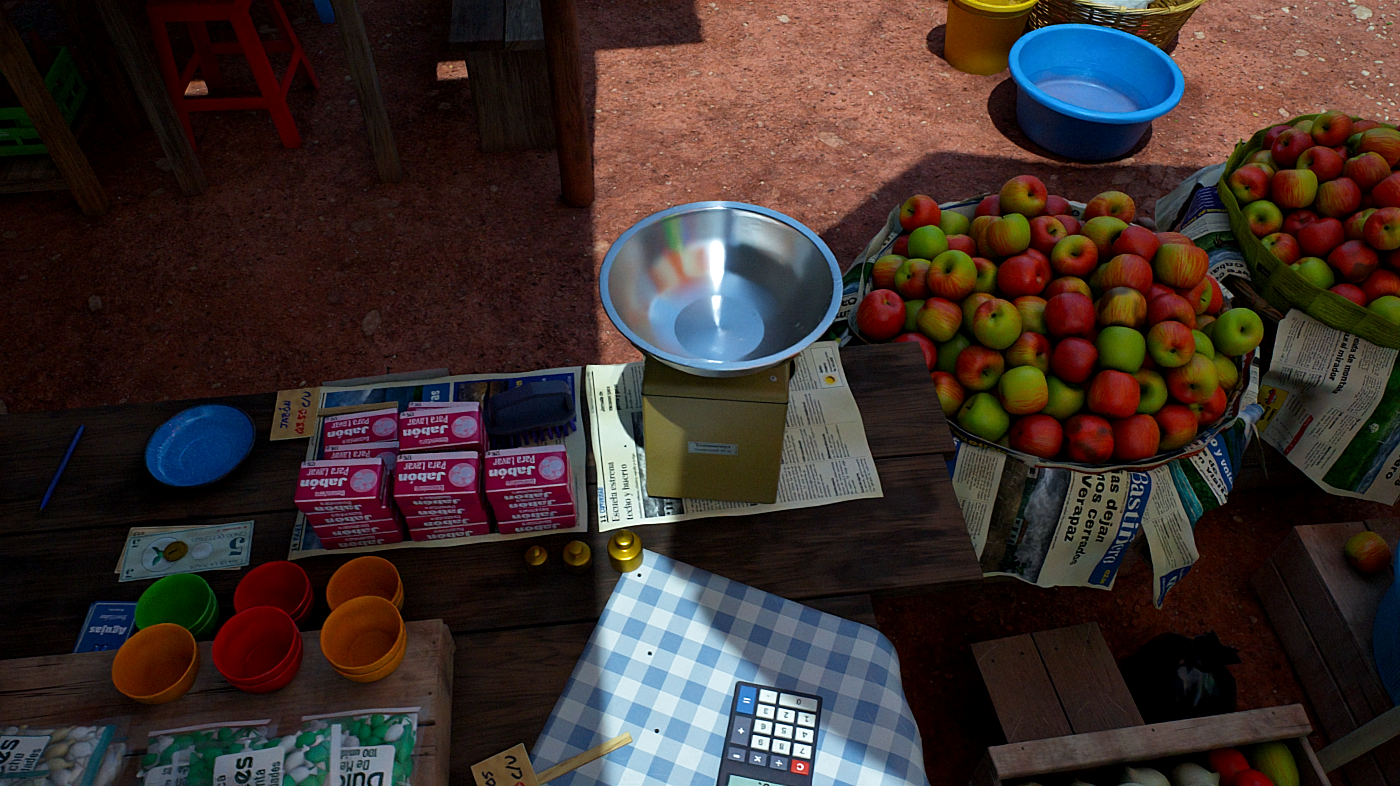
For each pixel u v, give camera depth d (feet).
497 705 3.742
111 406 4.652
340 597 3.886
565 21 7.814
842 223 9.074
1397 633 5.285
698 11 11.441
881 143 9.859
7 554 4.133
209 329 8.139
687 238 3.929
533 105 9.353
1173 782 4.474
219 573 4.088
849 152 9.757
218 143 9.767
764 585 4.080
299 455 4.481
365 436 4.431
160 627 3.495
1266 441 6.260
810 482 4.410
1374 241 5.722
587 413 4.654
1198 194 6.732
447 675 3.708
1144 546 5.453
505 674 3.822
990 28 10.147
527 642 3.908
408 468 3.967
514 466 3.983
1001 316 5.036
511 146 9.666
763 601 4.031
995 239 5.526
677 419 3.915
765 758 3.553
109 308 8.285
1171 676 5.774
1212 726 4.453
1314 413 5.911
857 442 4.557
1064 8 10.300
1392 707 5.407
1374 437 5.794
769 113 10.166
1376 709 5.530
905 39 11.111
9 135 8.561
